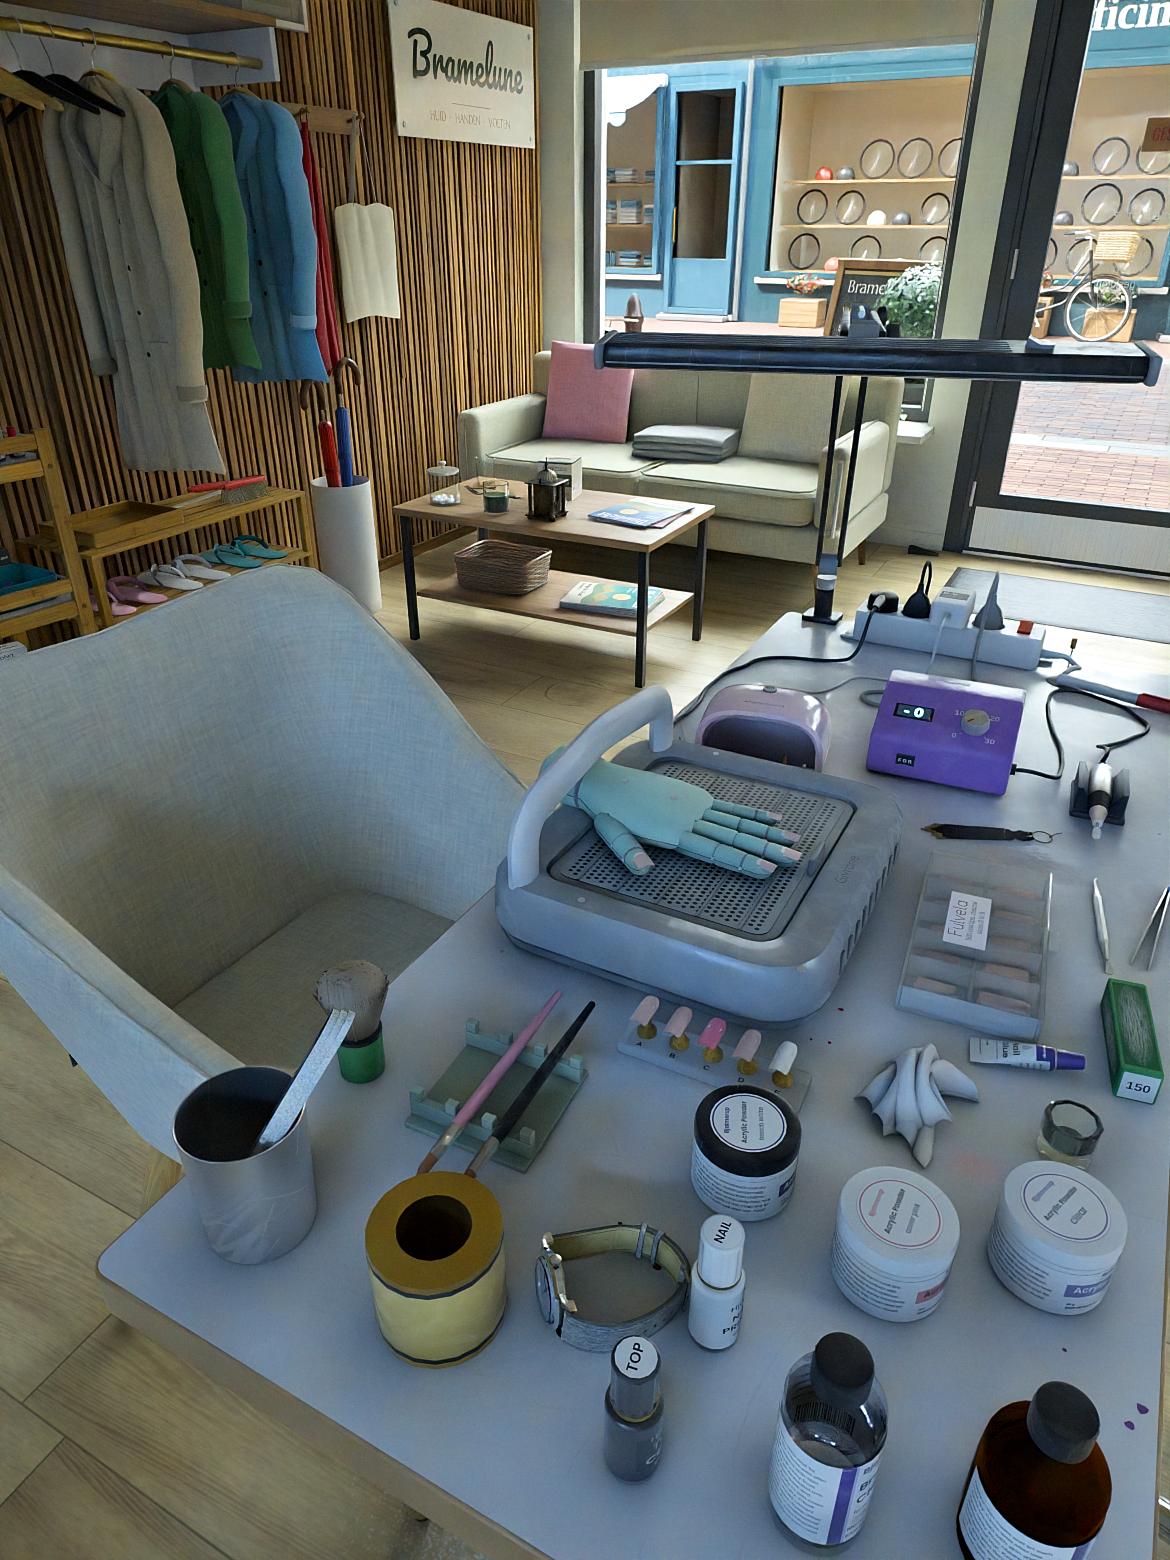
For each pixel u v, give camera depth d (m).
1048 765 1.064
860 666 1.298
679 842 0.799
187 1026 0.876
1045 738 1.119
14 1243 1.435
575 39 4.235
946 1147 0.628
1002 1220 0.541
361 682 1.295
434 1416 0.488
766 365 0.736
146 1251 0.565
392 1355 0.514
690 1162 0.618
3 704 0.997
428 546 4.384
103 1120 1.630
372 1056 0.666
